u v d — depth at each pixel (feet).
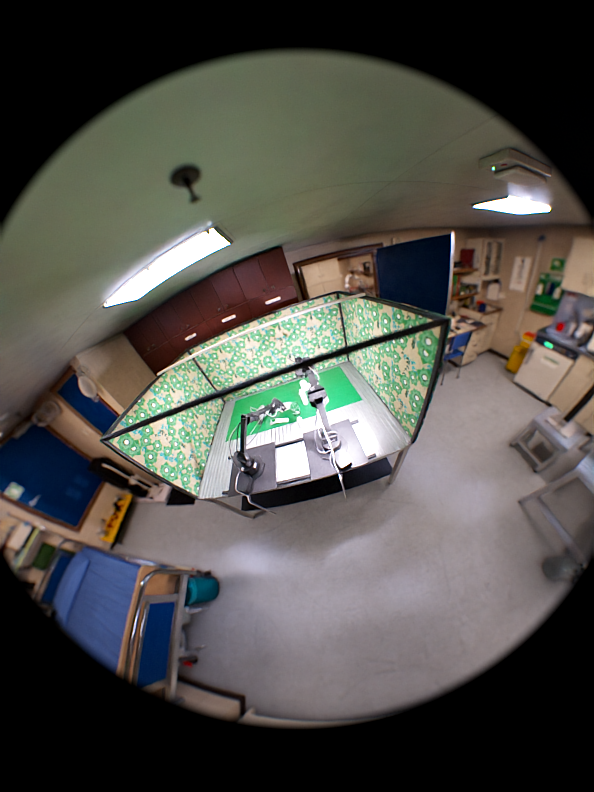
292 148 0.647
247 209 1.398
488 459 3.777
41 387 2.308
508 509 2.519
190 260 2.104
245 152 0.588
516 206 1.310
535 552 1.437
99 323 2.189
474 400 5.589
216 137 0.410
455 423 5.271
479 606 1.371
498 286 5.303
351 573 3.080
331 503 4.819
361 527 3.967
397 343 2.624
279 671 1.422
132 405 2.515
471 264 4.880
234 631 2.251
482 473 3.593
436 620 1.574
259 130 0.444
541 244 2.565
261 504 4.731
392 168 0.977
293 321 4.936
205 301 4.375
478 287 5.240
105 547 4.015
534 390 4.099
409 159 0.802
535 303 3.776
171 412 1.622
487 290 6.015
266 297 4.620
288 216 1.981
